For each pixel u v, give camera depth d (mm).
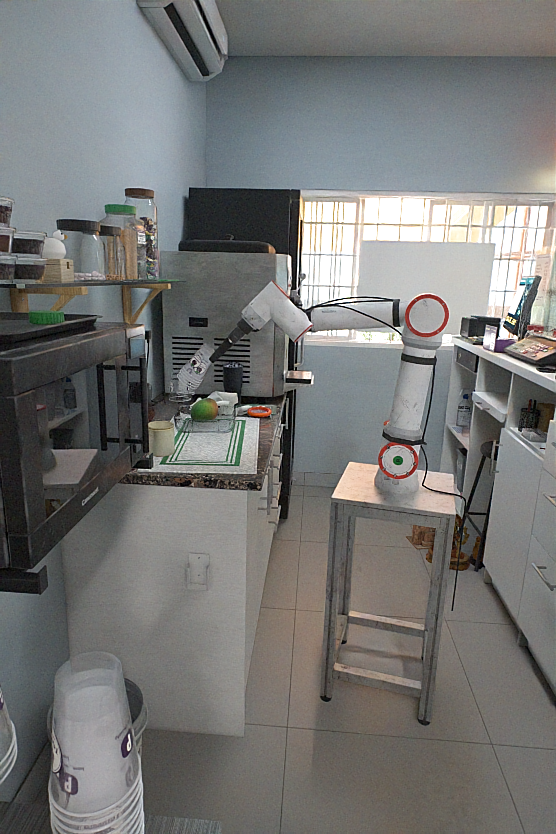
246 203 2818
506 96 3187
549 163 3259
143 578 1633
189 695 1728
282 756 1687
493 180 3305
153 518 1580
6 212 1012
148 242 1882
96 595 1661
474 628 2339
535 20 2700
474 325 3319
